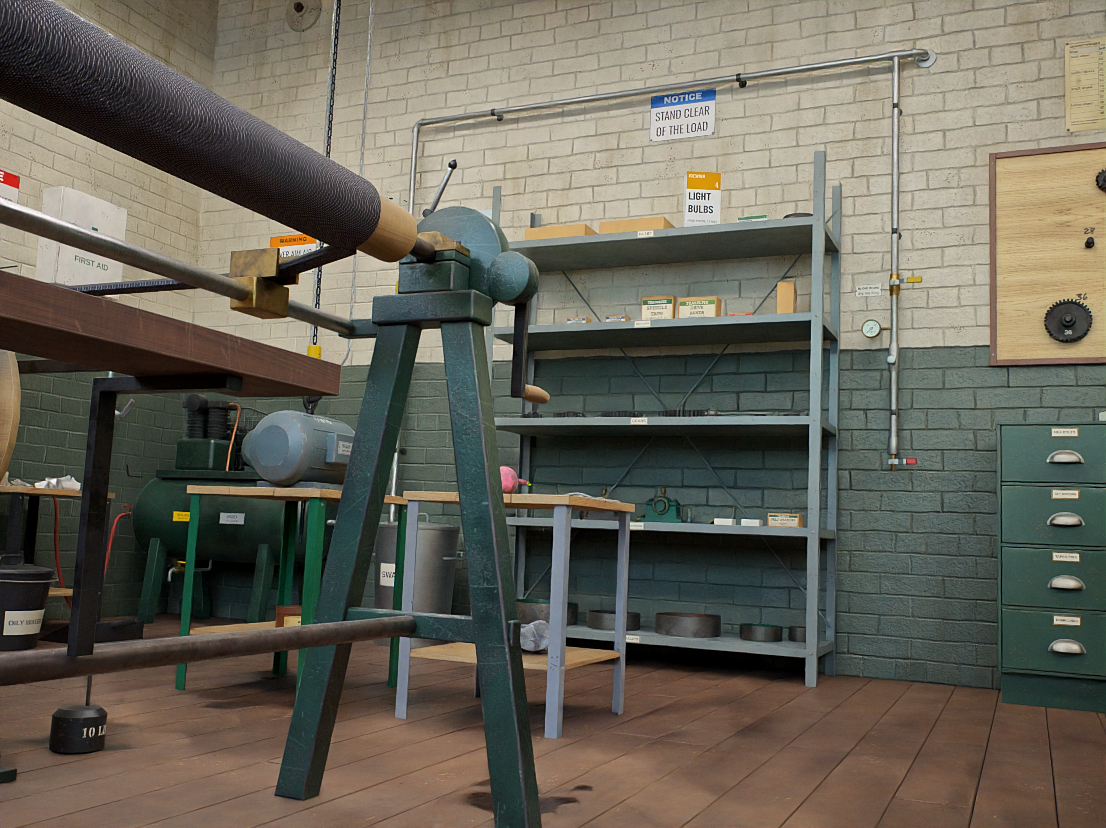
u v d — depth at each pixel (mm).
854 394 3903
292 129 5167
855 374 3910
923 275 3854
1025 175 3742
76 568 1088
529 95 4635
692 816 1752
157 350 929
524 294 1774
